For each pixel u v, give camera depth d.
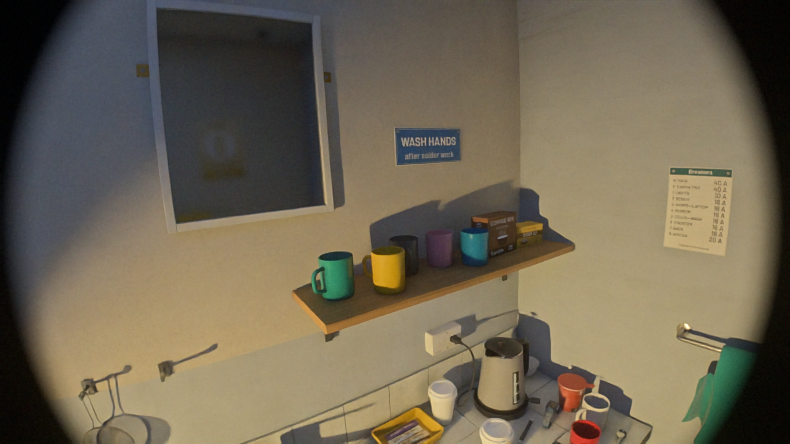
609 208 0.969
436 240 0.902
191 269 0.690
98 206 0.585
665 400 0.869
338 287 0.726
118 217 0.606
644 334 0.916
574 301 1.104
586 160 1.009
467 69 1.030
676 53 0.750
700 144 0.743
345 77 0.823
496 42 1.085
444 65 0.981
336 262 0.715
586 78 0.967
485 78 1.075
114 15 0.552
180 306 0.685
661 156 0.828
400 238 0.920
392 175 0.930
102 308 0.604
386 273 0.742
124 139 0.596
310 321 0.851
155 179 0.635
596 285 1.032
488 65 1.076
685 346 0.819
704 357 0.775
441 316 1.095
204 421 0.732
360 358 0.946
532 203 1.198
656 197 0.853
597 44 0.919
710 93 0.702
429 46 0.944
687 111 0.756
